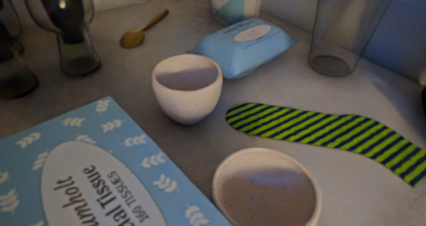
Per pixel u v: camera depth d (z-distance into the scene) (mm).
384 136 370
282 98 428
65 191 192
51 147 221
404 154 347
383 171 328
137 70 471
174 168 211
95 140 229
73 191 192
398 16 469
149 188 197
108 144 226
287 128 374
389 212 288
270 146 352
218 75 342
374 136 369
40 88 422
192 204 189
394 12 472
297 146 353
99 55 503
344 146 353
